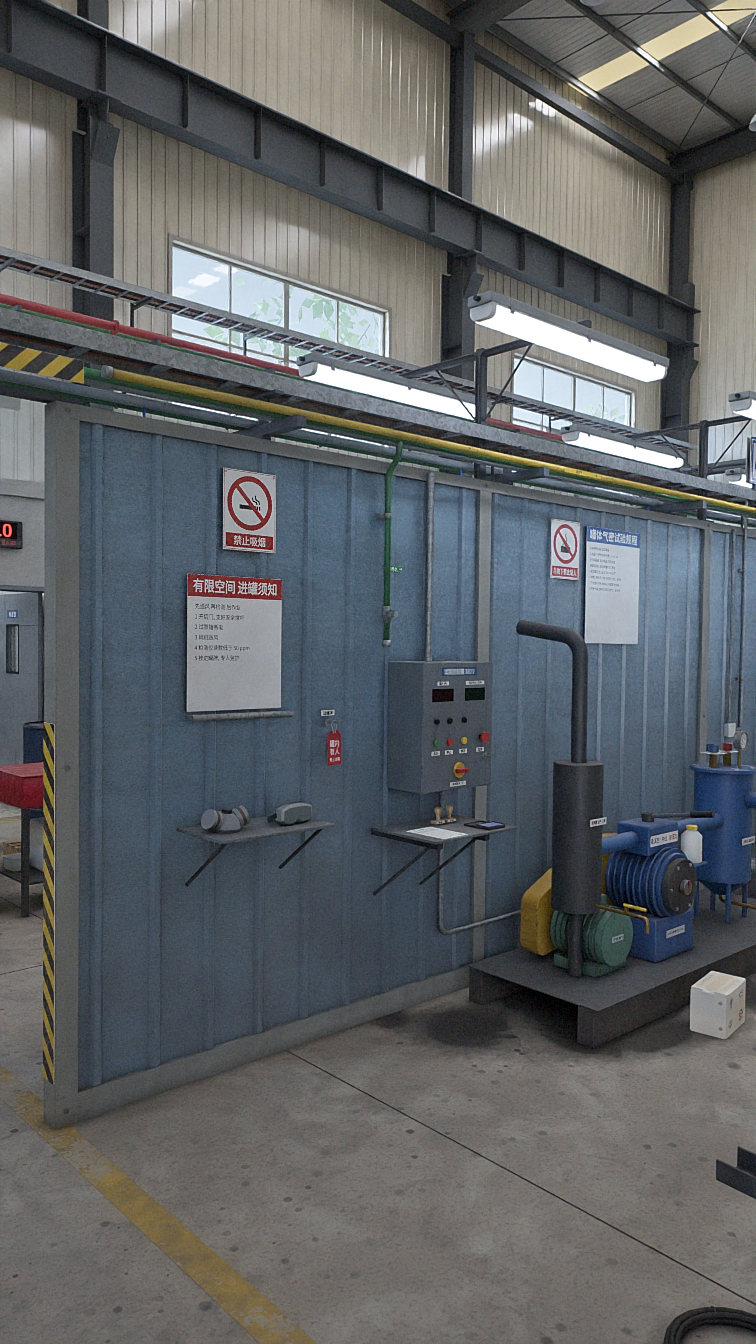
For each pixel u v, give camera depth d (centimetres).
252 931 372.0
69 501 314.5
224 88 1397.2
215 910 360.2
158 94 1347.2
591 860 416.1
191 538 347.9
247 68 1511.3
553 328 391.8
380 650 412.2
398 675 408.1
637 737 548.3
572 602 502.8
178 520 344.1
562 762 423.3
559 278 1960.9
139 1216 271.3
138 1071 339.9
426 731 399.5
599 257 2149.5
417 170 1762.8
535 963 441.7
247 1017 371.7
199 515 349.9
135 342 324.4
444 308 1816.3
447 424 427.2
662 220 2314.5
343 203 1579.8
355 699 403.6
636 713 546.8
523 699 476.0
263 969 376.1
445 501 436.1
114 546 327.8
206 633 351.2
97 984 327.4
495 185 1909.2
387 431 385.2
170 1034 349.0
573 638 422.3
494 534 457.2
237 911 366.9
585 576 509.7
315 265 1614.0
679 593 573.5
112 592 327.9
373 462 403.4
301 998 388.4
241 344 1533.7
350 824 402.1
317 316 1634.7
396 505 415.7
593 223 2130.2
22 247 1283.3
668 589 564.0
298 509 380.1
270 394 364.5
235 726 363.5
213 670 353.7
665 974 429.4
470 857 455.6
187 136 1377.3
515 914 468.8
